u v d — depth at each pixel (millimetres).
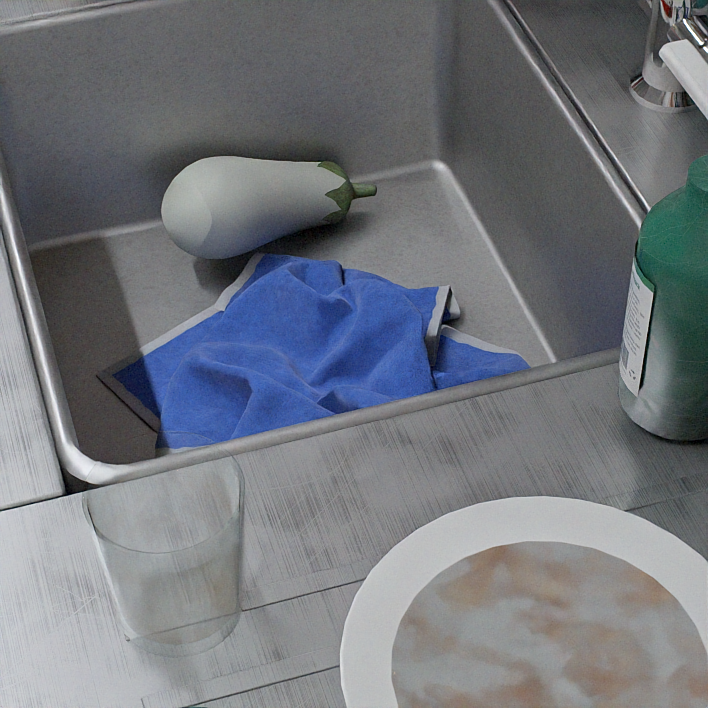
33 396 922
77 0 1193
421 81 1311
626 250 1040
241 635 809
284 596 823
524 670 787
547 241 1180
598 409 909
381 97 1310
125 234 1318
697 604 801
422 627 800
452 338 1225
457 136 1333
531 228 1208
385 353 1190
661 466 880
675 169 1051
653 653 792
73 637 809
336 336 1209
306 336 1210
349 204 1301
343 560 840
